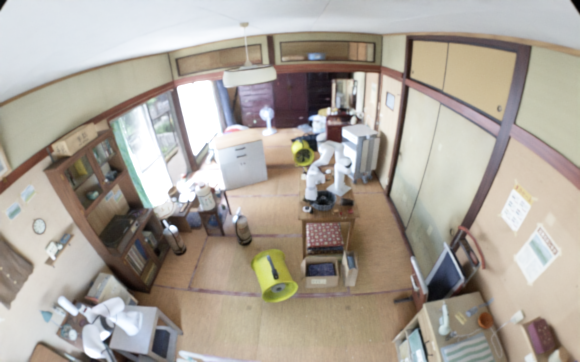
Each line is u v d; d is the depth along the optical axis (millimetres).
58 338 1111
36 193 1162
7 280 759
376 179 3864
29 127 1043
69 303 1268
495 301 1042
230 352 1736
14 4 123
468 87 1317
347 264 2143
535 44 583
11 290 770
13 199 930
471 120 1358
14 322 734
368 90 4013
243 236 2720
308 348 1756
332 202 2300
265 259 2166
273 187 3842
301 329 1917
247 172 3809
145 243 2210
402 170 2903
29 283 983
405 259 2457
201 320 1999
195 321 1986
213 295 2247
